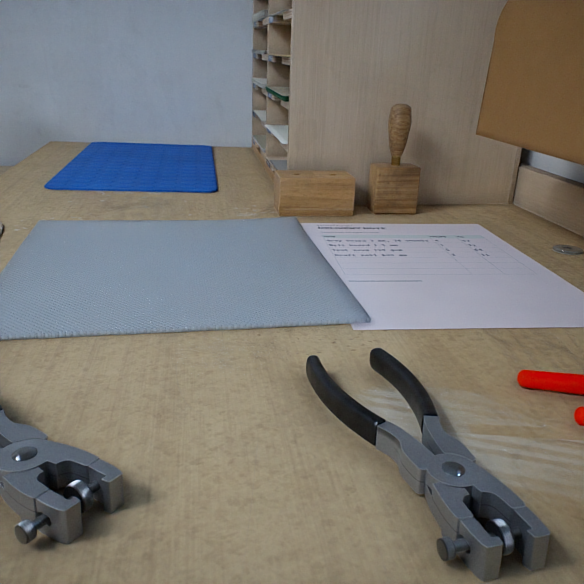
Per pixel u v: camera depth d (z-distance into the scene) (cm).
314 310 46.6
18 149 122.3
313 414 34.0
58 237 61.2
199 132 126.4
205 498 27.4
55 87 119.6
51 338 41.5
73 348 40.2
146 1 117.1
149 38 119.2
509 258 62.3
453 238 68.5
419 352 41.7
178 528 25.7
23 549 24.5
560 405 36.2
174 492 27.7
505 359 41.4
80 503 25.7
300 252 61.6
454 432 33.0
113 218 70.4
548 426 34.1
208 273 53.5
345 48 75.4
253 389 36.2
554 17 53.2
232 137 127.8
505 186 84.9
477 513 26.7
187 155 111.7
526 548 24.5
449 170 82.8
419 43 76.6
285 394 35.9
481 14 76.6
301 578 23.6
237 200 81.7
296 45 74.4
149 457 30.0
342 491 28.2
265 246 61.5
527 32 57.1
